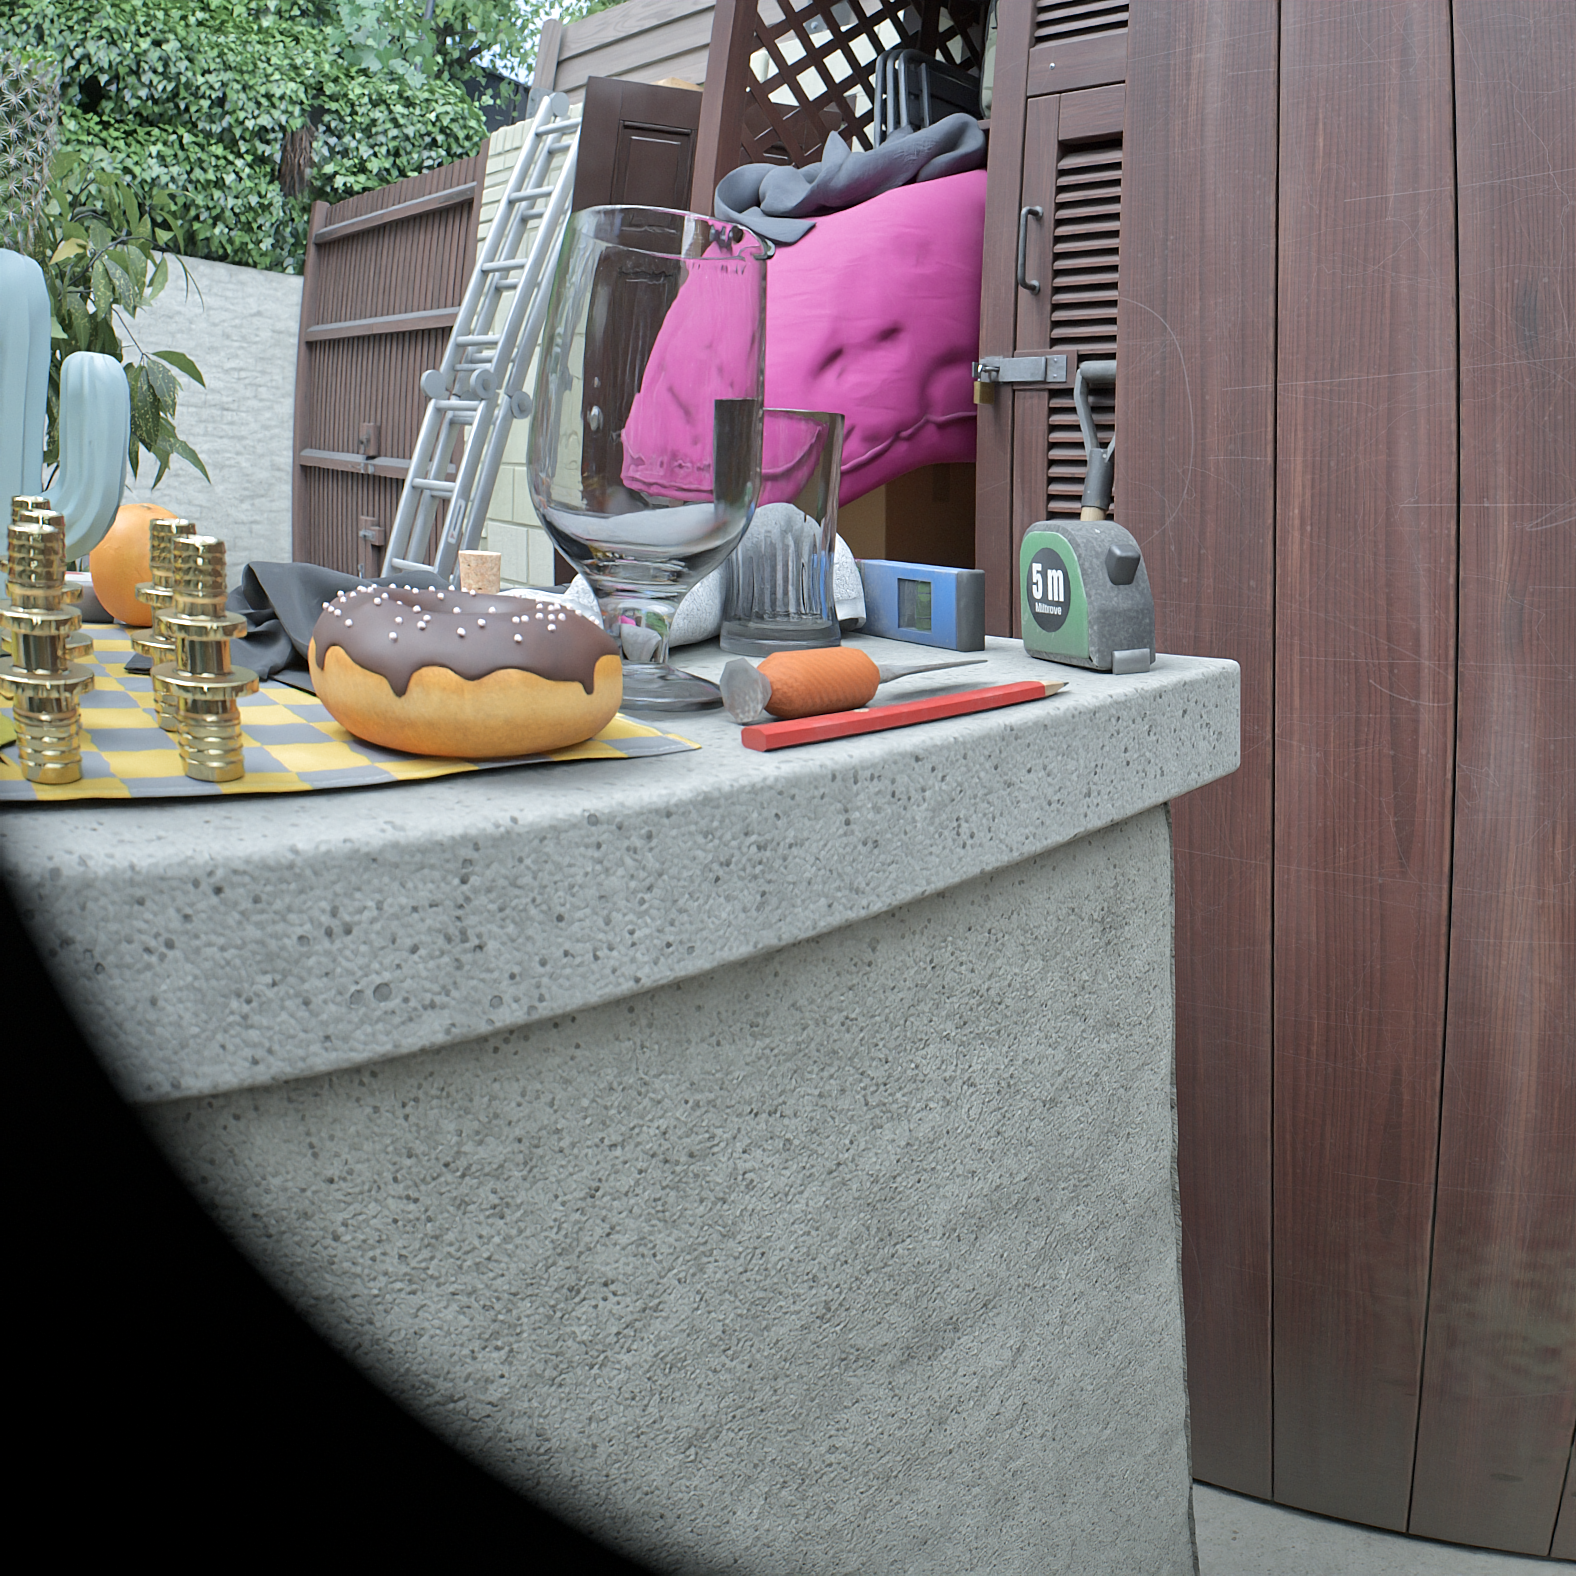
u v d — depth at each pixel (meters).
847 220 2.022
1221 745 0.599
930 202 2.057
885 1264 0.373
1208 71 0.883
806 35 2.576
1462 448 0.778
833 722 0.384
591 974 0.259
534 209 4.162
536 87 4.354
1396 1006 0.745
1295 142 0.849
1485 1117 0.709
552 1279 0.238
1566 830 0.719
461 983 0.221
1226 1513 0.703
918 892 0.387
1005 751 0.441
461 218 4.551
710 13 4.042
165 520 0.242
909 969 0.421
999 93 2.037
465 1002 0.220
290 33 5.583
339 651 0.259
